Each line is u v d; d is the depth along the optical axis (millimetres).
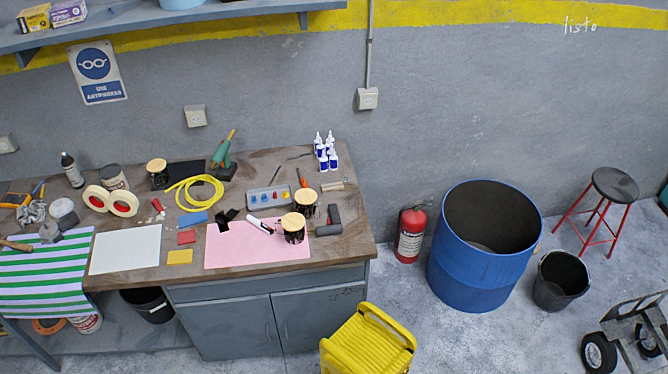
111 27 1335
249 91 1909
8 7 1399
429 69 1998
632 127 2538
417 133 2257
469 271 2210
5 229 1702
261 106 1975
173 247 1675
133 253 1637
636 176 2919
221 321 1851
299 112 2037
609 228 2672
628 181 2406
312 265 1655
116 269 1576
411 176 2469
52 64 1612
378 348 1587
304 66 1875
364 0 1713
